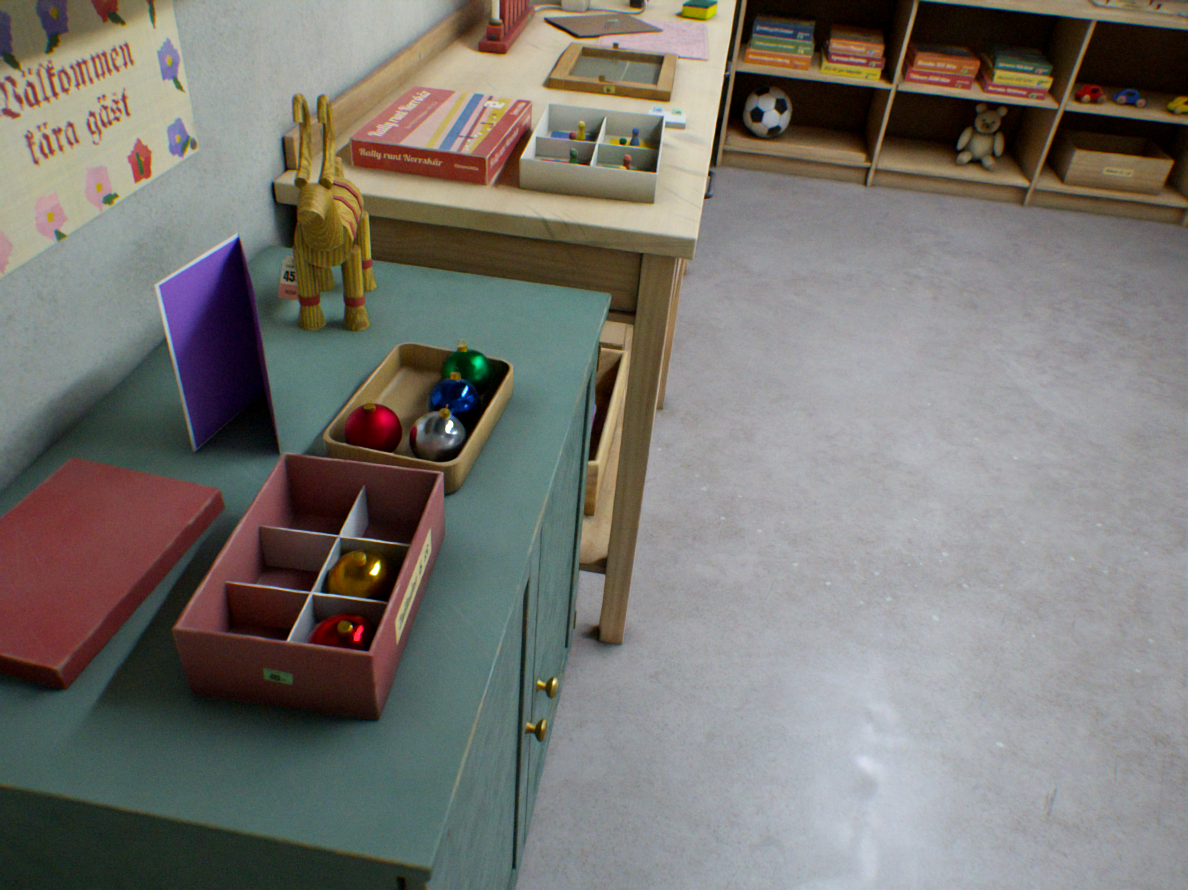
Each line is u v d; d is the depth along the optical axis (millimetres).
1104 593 2043
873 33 3898
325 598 731
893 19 3974
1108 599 2028
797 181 4004
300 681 680
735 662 1804
